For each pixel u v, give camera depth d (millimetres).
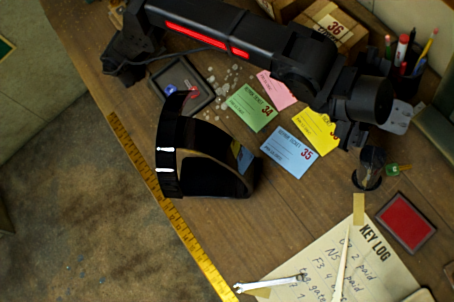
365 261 693
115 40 734
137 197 1865
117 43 699
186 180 813
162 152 556
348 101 506
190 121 576
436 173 707
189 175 815
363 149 622
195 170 815
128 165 1929
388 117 521
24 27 1595
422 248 674
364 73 612
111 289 1758
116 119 911
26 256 1919
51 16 1087
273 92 835
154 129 879
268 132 813
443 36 674
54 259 1874
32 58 1747
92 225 1879
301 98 527
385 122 555
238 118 839
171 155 552
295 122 804
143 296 1713
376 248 695
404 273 669
